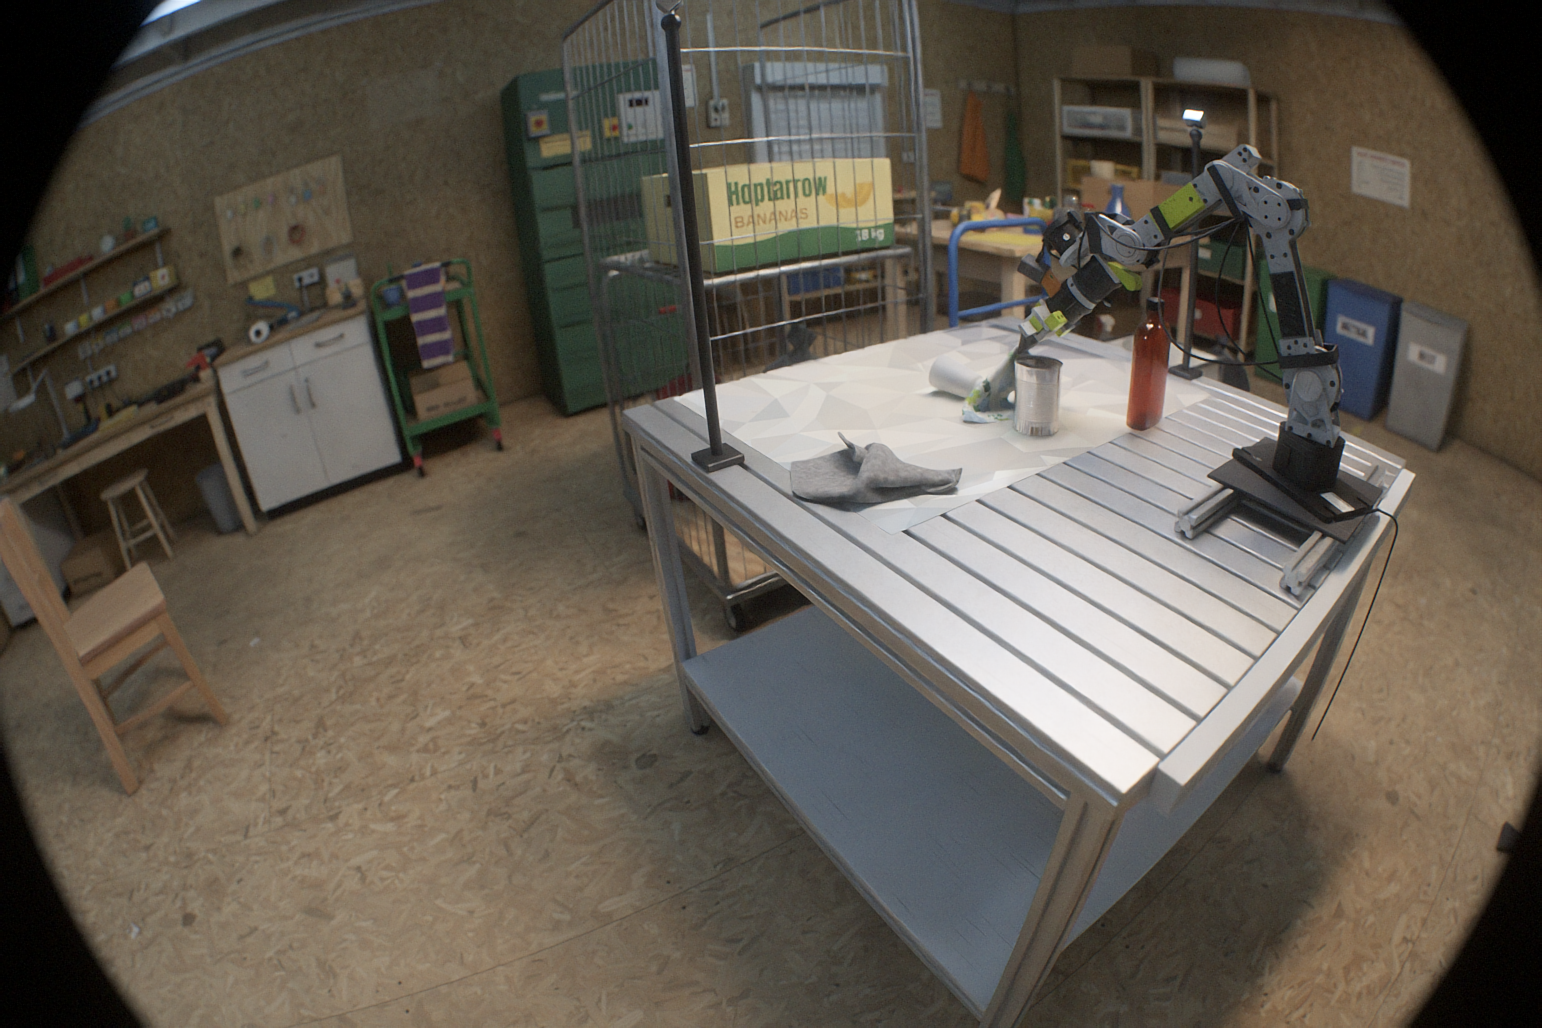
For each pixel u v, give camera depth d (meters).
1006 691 0.602
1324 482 0.759
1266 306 3.366
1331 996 0.788
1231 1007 0.858
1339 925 0.912
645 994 1.072
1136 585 0.715
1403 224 2.641
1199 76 3.247
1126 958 1.016
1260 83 3.097
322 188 2.879
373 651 2.004
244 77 2.359
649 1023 1.019
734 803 1.470
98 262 2.170
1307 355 0.707
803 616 1.647
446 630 2.086
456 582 2.328
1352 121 2.650
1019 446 1.035
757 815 1.438
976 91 4.691
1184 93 3.637
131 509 2.860
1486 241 2.145
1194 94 3.573
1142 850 0.986
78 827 1.208
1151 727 0.537
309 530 2.800
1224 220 3.811
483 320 3.707
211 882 1.177
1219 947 0.976
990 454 1.018
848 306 4.924
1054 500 0.888
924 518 0.874
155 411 2.299
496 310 3.724
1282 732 1.262
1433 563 1.836
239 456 3.188
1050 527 0.832
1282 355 0.739
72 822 1.217
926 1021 0.987
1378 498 0.812
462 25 2.892
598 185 3.167
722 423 1.198
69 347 2.310
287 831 1.359
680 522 2.043
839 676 1.460
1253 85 3.149
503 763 1.595
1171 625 0.648
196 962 0.967
